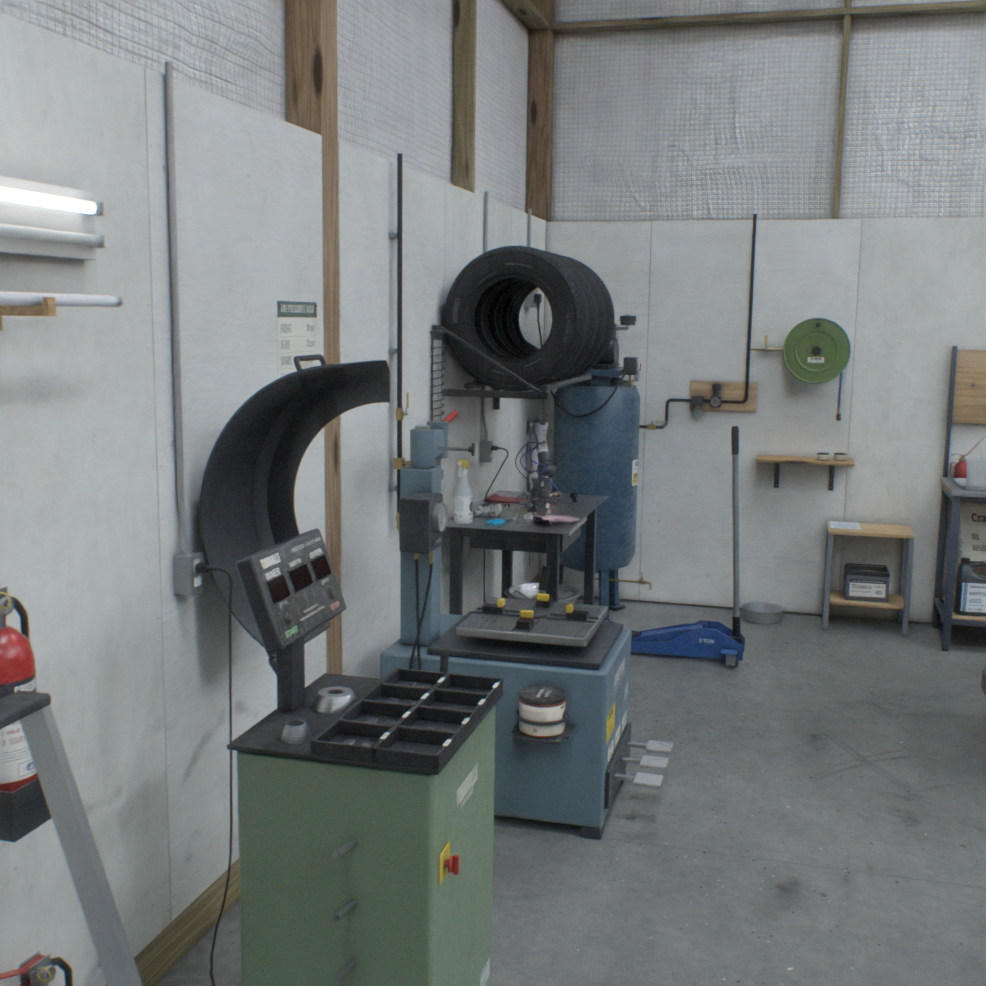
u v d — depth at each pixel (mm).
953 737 5001
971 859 3866
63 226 2461
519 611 4270
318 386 3292
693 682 5709
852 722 5171
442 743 2529
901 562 6856
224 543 3202
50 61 2444
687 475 7114
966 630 6744
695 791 4391
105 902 2036
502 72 6400
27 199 2288
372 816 2460
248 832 2546
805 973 3177
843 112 6602
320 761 2476
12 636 2230
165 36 3079
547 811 4003
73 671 2637
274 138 3477
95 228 2572
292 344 3674
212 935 3329
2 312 2275
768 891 3630
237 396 3335
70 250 2488
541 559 7438
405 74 4898
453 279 5314
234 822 3459
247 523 3343
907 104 6603
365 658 4462
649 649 6102
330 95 3863
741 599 7137
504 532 5133
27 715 1967
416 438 4075
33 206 2362
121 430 2773
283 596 2607
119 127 2699
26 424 2431
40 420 2475
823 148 6755
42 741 2022
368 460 4382
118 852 2857
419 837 2438
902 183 6678
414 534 3935
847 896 3606
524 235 6594
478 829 2798
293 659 2717
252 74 3594
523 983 3111
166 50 3089
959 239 6520
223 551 3189
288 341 3644
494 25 6222
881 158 6689
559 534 5098
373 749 2425
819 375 6635
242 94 3529
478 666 3992
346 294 4086
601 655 4001
